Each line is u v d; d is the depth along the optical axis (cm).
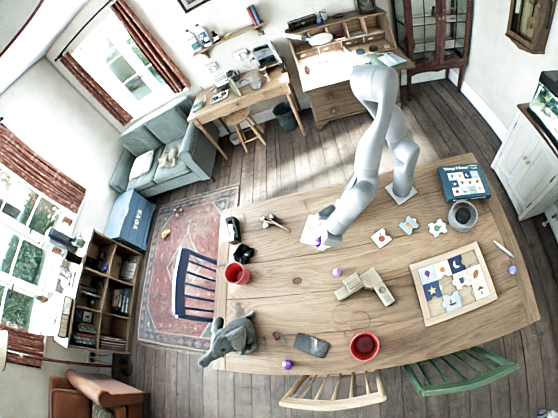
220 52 212.8
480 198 84.0
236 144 289.9
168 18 172.4
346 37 186.7
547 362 66.1
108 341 170.9
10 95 128.6
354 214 66.6
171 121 245.2
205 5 167.4
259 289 105.3
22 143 143.8
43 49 142.6
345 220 70.3
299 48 202.3
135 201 257.8
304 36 154.9
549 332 75.8
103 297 183.3
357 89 49.7
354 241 100.9
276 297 100.4
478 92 176.0
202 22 182.1
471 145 172.4
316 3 171.0
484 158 161.1
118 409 118.1
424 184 100.7
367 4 156.2
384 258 91.8
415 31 181.3
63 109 198.4
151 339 189.5
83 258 173.0
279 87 199.2
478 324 61.8
